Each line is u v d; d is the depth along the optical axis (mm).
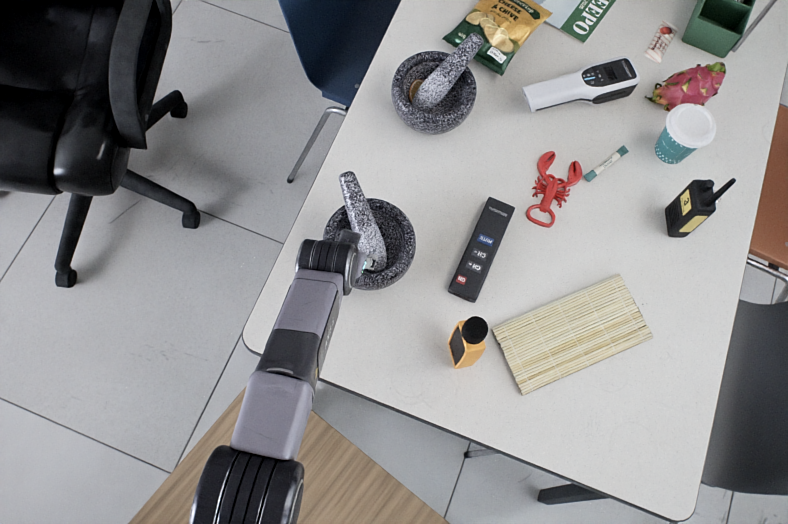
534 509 1764
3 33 1607
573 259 1214
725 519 1775
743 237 1244
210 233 1995
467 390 1124
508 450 1093
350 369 1128
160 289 1929
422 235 1218
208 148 2093
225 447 587
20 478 1738
